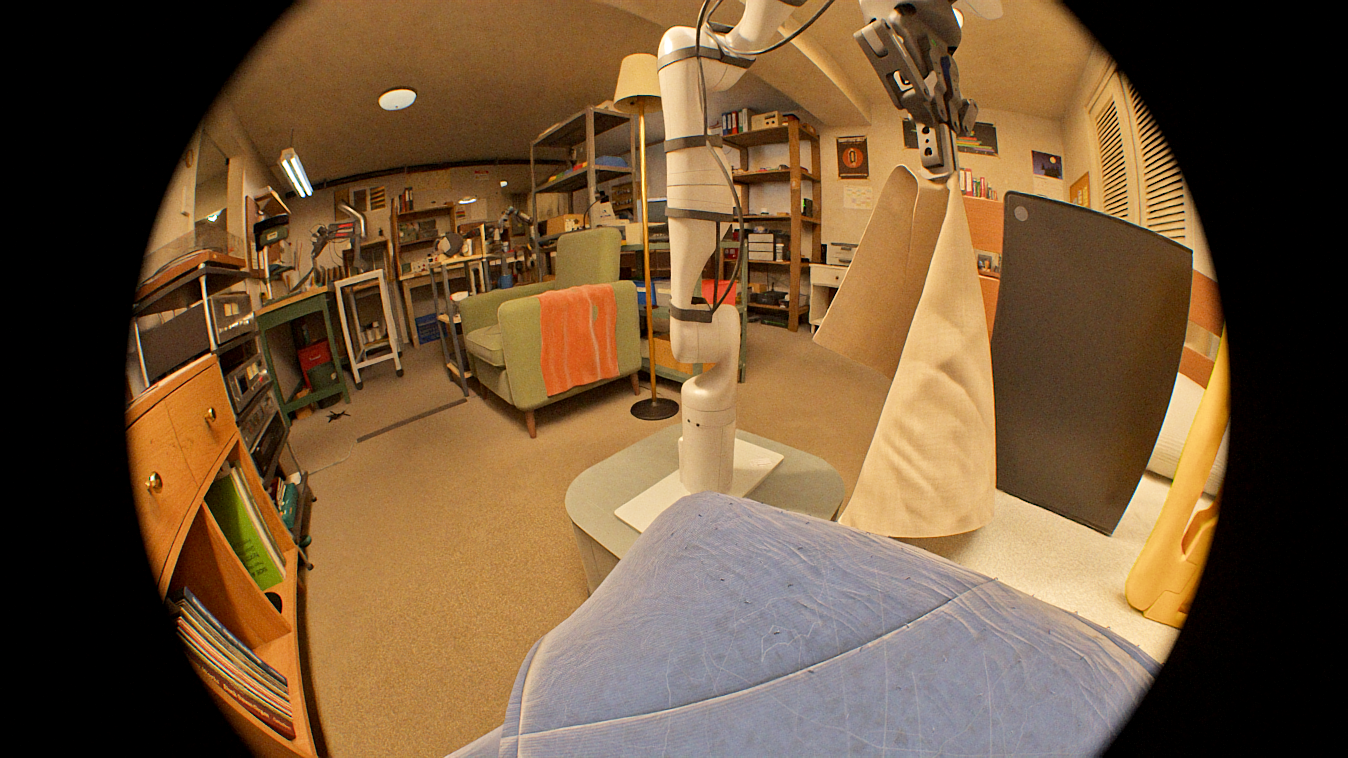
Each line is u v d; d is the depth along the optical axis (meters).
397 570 0.773
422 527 0.951
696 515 0.223
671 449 0.823
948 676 0.078
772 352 2.522
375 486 1.122
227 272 0.434
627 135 3.573
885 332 0.240
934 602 0.109
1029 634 0.074
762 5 0.238
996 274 1.680
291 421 1.623
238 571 0.292
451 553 0.867
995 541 0.193
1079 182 1.047
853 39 1.288
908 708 0.074
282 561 0.523
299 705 0.244
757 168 3.219
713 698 0.099
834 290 3.152
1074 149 0.999
